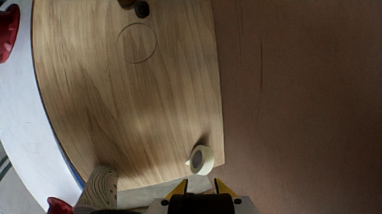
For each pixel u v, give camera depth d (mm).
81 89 169
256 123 169
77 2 116
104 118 197
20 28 109
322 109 77
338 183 61
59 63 140
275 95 126
